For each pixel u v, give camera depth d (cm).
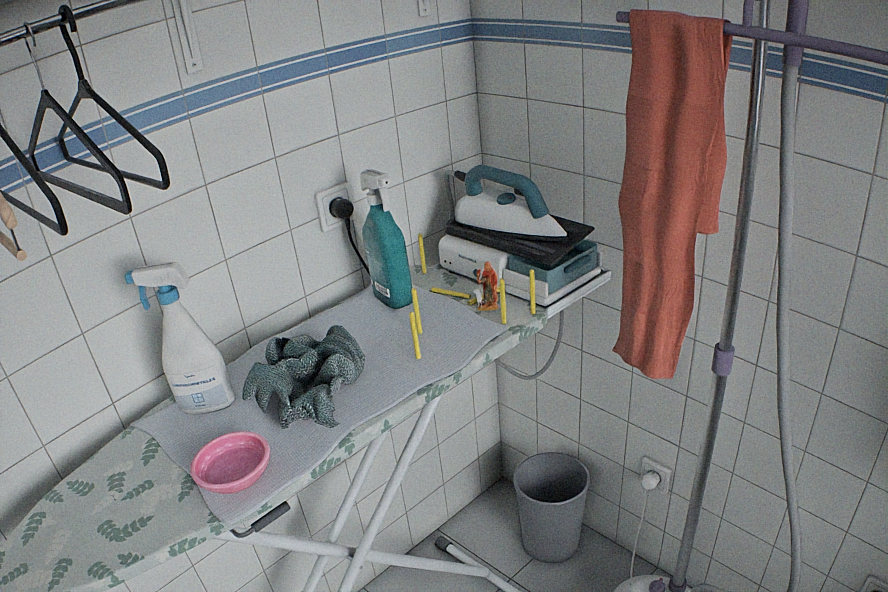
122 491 99.3
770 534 153.7
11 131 81.3
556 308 132.3
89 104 88.2
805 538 146.2
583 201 142.0
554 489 199.8
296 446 103.4
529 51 128.1
